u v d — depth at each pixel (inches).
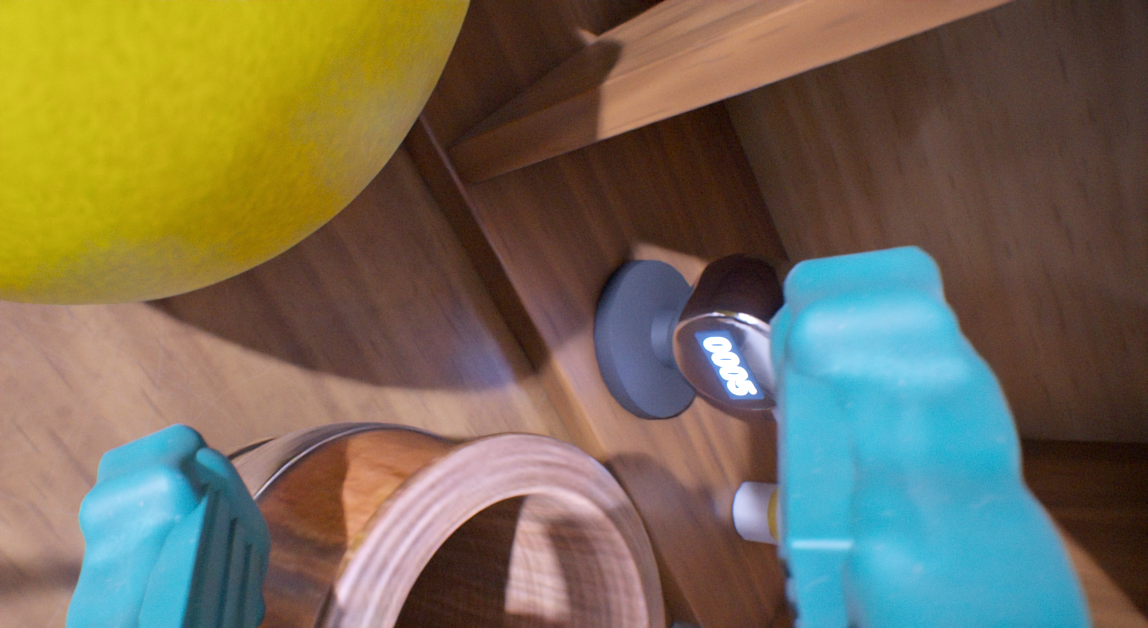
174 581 3.25
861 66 11.67
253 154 3.51
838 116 12.33
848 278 3.07
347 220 8.90
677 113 6.95
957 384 2.72
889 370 2.83
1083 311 11.67
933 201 12.15
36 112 2.78
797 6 5.77
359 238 8.98
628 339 10.52
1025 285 12.00
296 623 4.57
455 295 9.83
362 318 8.91
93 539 3.67
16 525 6.49
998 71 10.58
